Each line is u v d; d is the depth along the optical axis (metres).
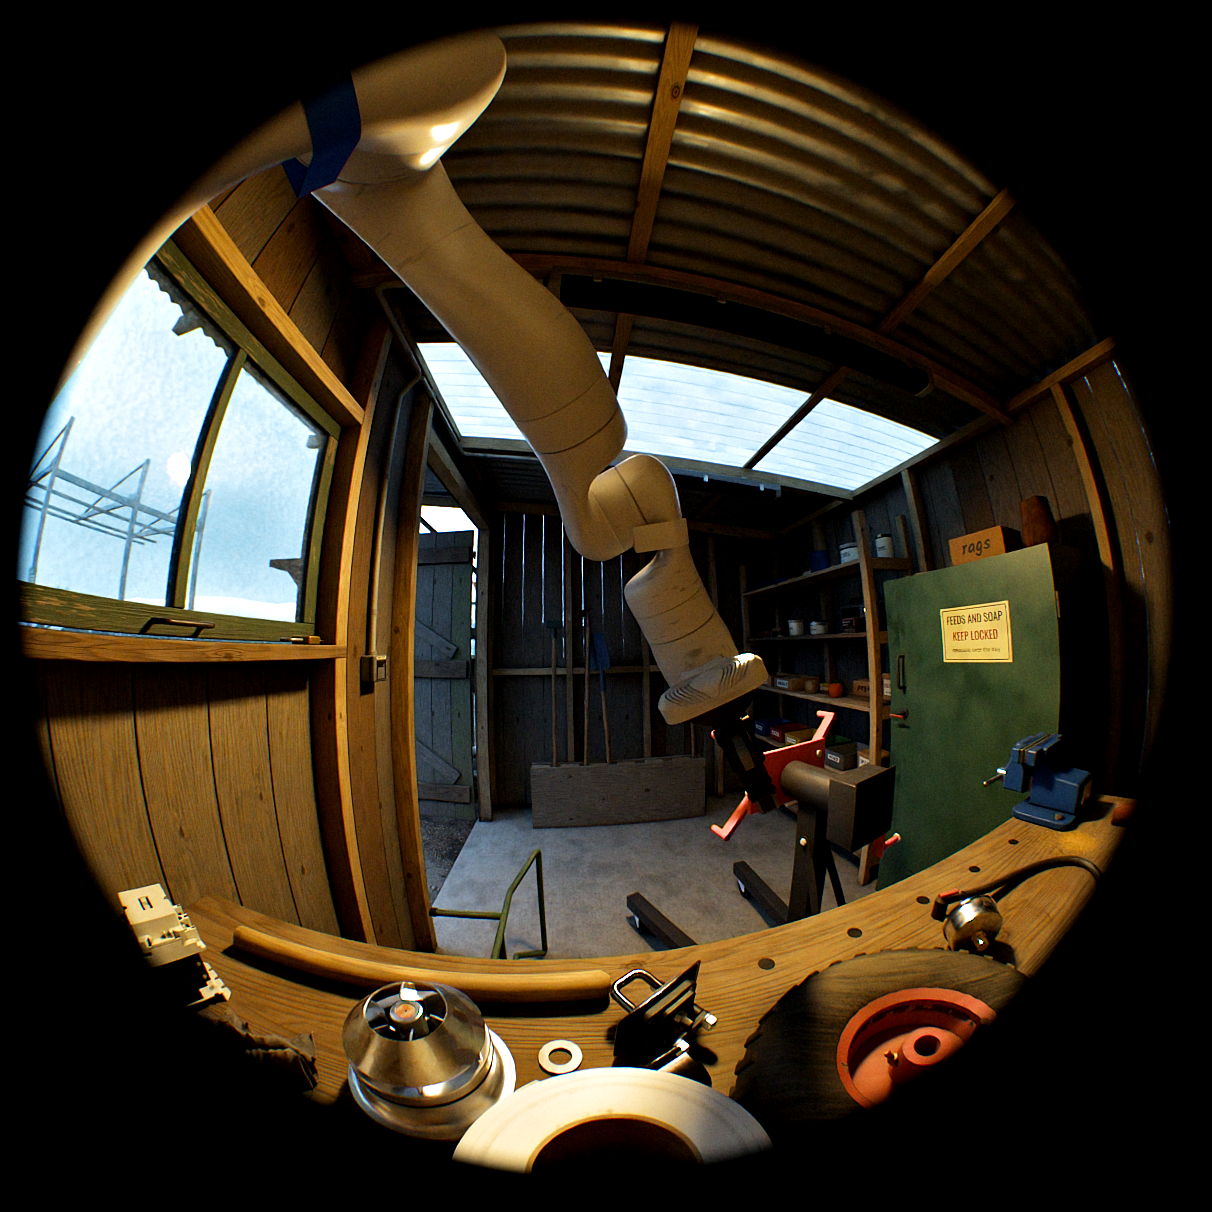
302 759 0.669
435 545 2.414
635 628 2.674
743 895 1.348
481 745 2.252
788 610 2.690
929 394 1.032
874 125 0.281
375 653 1.004
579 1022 0.221
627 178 0.562
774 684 2.246
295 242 0.479
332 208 0.109
